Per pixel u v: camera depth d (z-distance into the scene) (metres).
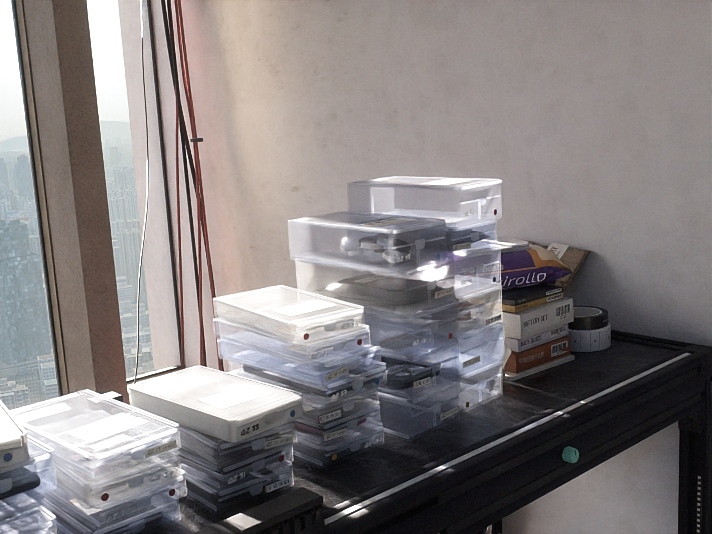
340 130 1.857
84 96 2.020
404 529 0.877
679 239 1.342
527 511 1.652
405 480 0.911
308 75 1.903
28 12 2.043
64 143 2.018
